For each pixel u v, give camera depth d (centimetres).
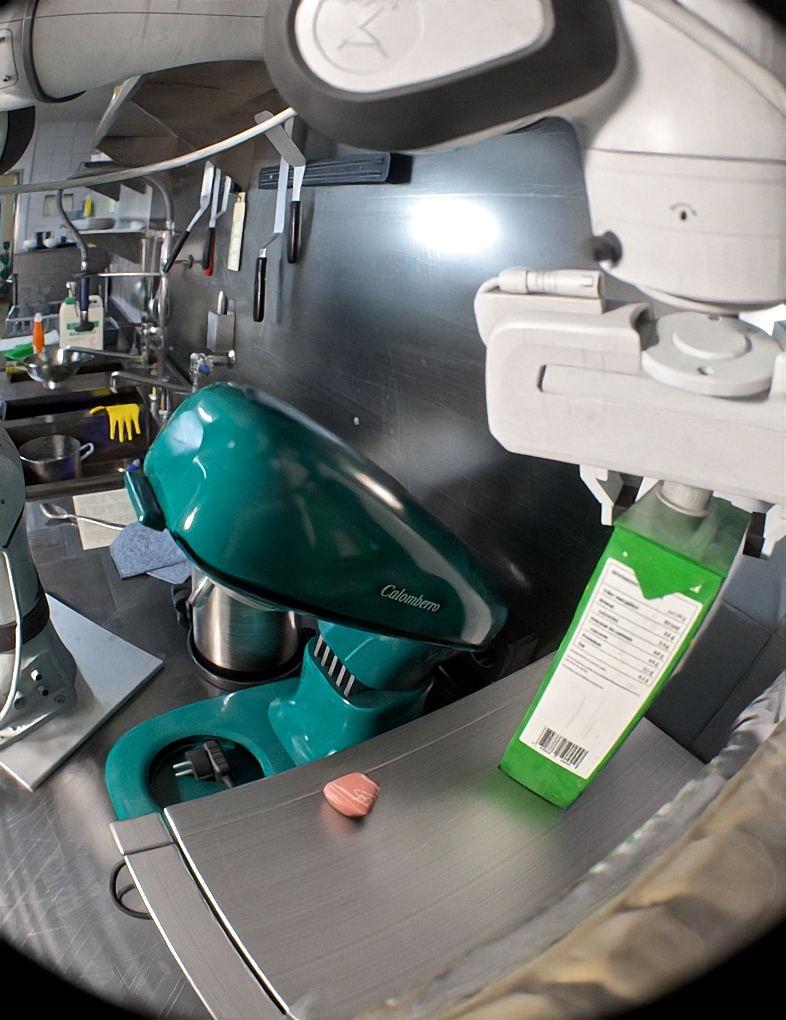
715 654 38.9
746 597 36.4
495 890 21.7
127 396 189.8
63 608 71.6
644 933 9.7
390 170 61.8
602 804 27.3
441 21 9.9
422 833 25.2
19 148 30.3
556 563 53.3
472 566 43.7
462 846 24.5
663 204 12.5
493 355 22.9
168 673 66.6
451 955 17.8
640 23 8.8
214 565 29.0
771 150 9.7
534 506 54.8
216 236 121.8
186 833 22.9
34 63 15.9
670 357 18.0
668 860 14.2
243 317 111.6
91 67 18.4
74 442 138.3
